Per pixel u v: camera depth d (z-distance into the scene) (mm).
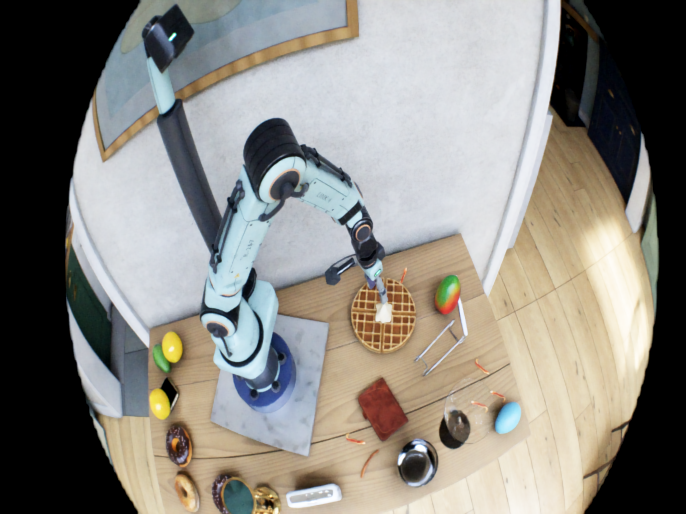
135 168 522
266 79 530
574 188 2153
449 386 756
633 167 1775
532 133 763
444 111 687
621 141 1917
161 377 780
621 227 1931
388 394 748
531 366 1513
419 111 673
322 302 893
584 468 1102
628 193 1987
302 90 570
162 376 782
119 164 489
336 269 672
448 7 509
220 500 584
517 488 1191
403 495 632
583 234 1920
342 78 577
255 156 336
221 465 666
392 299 869
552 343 1557
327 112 619
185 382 778
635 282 1640
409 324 828
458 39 564
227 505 472
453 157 791
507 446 657
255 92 540
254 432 705
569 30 2344
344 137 671
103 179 480
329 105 610
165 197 609
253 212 376
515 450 1301
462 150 782
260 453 694
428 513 1211
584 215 2007
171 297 828
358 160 723
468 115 709
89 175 438
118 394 1416
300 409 736
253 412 731
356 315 855
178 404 742
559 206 2056
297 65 531
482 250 1128
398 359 802
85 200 467
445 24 536
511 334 1621
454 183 856
